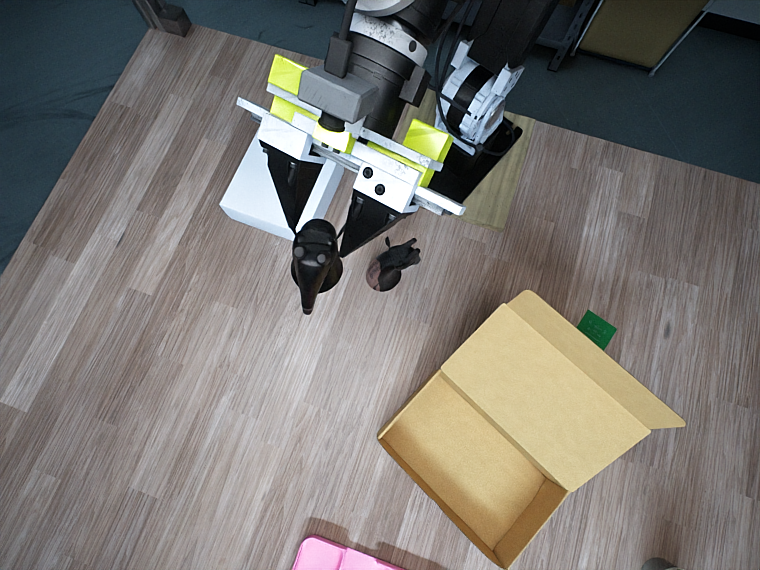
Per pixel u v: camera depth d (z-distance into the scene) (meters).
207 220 0.683
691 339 0.623
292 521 0.569
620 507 0.567
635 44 1.644
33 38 1.839
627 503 0.568
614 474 0.578
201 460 0.590
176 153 0.716
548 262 0.657
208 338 0.634
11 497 0.581
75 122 1.726
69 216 0.689
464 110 0.515
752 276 0.647
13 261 0.670
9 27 1.856
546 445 0.518
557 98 1.723
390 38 0.248
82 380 0.621
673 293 0.642
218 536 0.565
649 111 1.701
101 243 0.676
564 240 0.666
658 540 0.557
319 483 0.580
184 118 0.734
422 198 0.284
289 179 0.314
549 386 0.509
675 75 1.744
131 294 0.653
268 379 0.617
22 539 0.568
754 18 1.713
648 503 0.568
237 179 0.641
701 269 0.651
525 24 0.438
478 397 0.541
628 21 1.569
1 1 1.895
